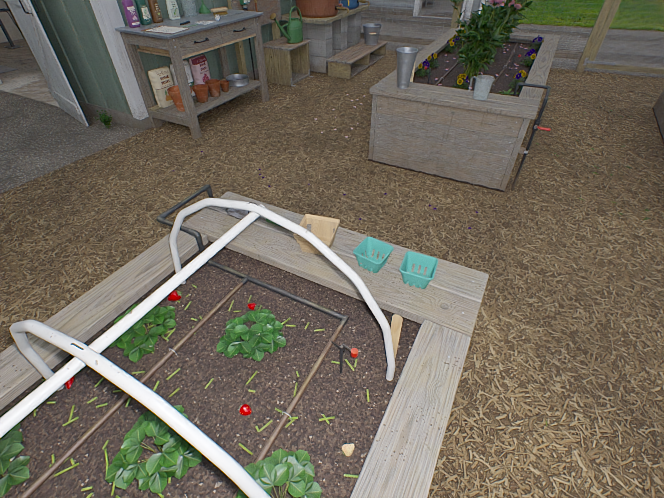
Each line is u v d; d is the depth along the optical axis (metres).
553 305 1.910
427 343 1.038
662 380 1.597
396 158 2.990
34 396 0.544
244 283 1.313
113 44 3.133
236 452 0.902
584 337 1.761
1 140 3.447
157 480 0.790
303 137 3.499
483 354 1.690
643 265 2.133
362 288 0.862
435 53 3.318
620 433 1.431
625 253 2.212
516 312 1.875
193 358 1.097
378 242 1.279
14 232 2.402
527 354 1.690
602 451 1.382
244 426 0.947
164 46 2.995
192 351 1.113
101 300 1.169
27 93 4.429
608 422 1.462
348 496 0.830
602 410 1.497
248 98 4.325
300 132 3.586
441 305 1.142
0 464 0.809
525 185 2.807
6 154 3.234
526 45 3.999
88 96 3.771
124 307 1.177
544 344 1.731
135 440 0.820
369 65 5.313
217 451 0.554
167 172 2.995
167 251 1.346
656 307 1.899
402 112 2.746
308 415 0.965
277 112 3.988
